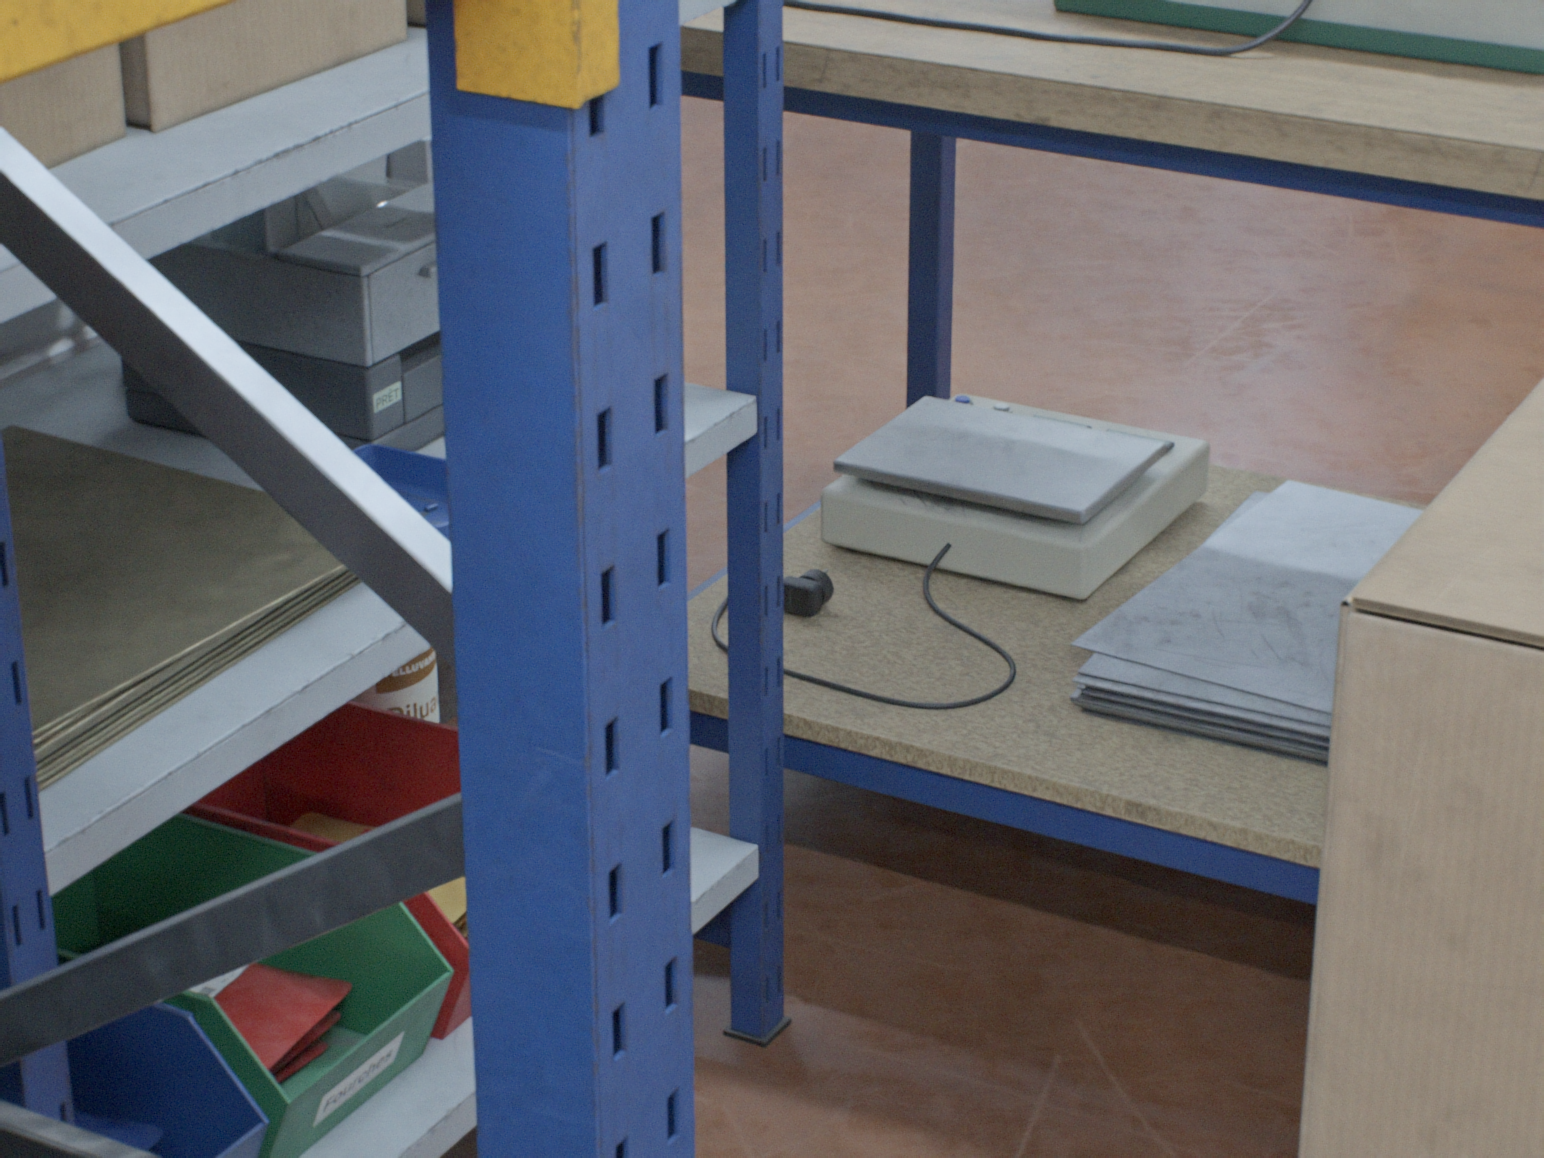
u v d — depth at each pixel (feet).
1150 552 10.989
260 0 6.854
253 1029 7.880
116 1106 7.635
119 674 6.770
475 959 5.041
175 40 6.651
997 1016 9.547
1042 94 8.524
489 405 4.629
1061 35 8.804
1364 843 5.913
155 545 7.378
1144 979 9.735
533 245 4.488
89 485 7.701
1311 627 10.123
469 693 4.847
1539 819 5.726
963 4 9.194
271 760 9.065
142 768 6.662
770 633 8.925
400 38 7.297
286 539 7.408
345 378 7.987
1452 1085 6.012
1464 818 5.799
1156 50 8.741
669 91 4.602
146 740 6.776
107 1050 7.578
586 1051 4.995
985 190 16.846
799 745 9.933
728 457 8.710
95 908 8.535
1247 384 14.277
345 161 6.765
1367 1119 6.127
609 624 4.765
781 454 8.766
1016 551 10.609
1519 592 5.785
